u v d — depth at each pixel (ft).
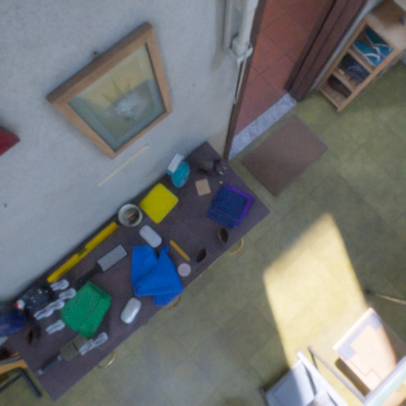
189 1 1.763
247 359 6.262
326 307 6.435
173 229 4.098
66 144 2.046
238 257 6.615
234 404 6.117
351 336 6.035
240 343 6.316
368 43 5.627
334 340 6.322
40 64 1.397
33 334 3.754
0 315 3.491
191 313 6.419
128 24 1.579
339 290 6.493
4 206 2.073
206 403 6.121
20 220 2.429
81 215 3.281
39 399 6.133
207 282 6.527
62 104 1.620
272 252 6.632
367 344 5.993
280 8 7.659
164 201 4.098
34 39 1.276
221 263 6.594
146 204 4.092
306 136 7.067
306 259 6.605
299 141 7.047
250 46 2.422
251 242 6.669
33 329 3.773
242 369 6.230
